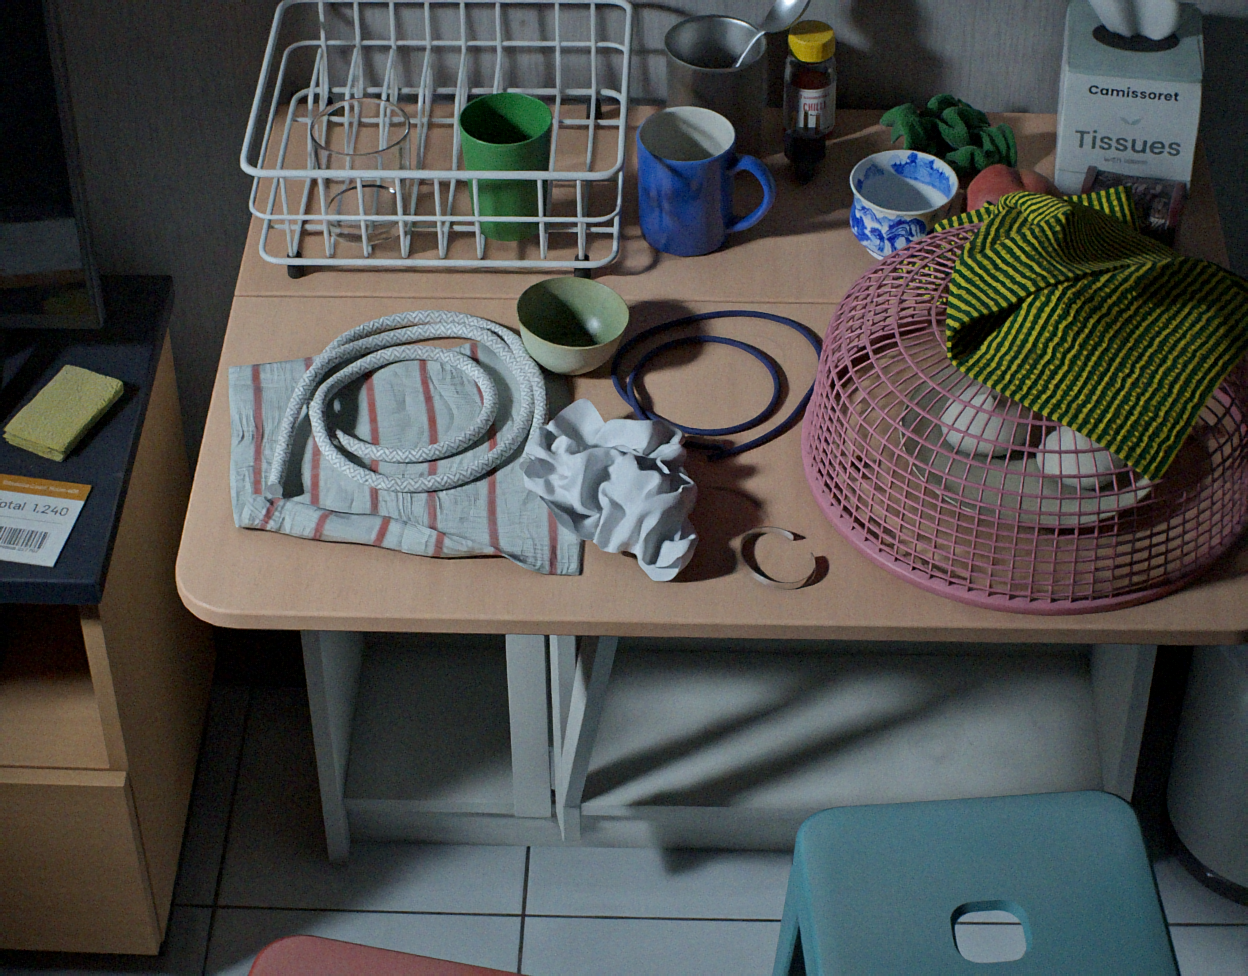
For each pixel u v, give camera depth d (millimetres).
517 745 2652
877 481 1992
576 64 2449
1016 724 2799
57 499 2351
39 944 2609
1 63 2253
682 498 2019
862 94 2458
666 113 2279
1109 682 2712
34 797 2470
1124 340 1991
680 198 2247
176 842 2690
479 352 2195
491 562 2031
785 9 2349
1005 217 2111
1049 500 2061
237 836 2803
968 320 1983
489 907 2733
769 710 2819
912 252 2101
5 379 2472
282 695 2946
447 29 2429
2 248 2379
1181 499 1959
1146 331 2004
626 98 2258
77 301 2415
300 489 2090
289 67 2461
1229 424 2131
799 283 2264
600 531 2026
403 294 2261
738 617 1987
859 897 2159
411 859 2779
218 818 2821
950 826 2210
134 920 2578
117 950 2609
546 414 2132
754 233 2313
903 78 2445
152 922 2583
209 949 2696
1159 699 2924
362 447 2108
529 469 2066
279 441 2114
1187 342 2003
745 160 2242
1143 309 2013
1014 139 2372
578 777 2521
